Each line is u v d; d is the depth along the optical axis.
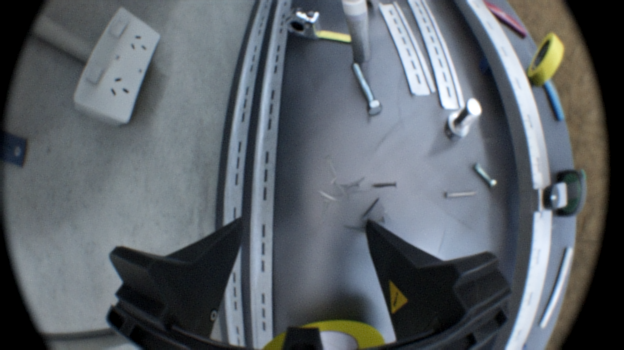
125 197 0.160
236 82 0.340
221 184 0.307
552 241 0.095
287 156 0.274
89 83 0.085
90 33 0.079
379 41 0.257
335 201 0.234
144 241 0.179
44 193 0.052
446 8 0.221
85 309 0.068
